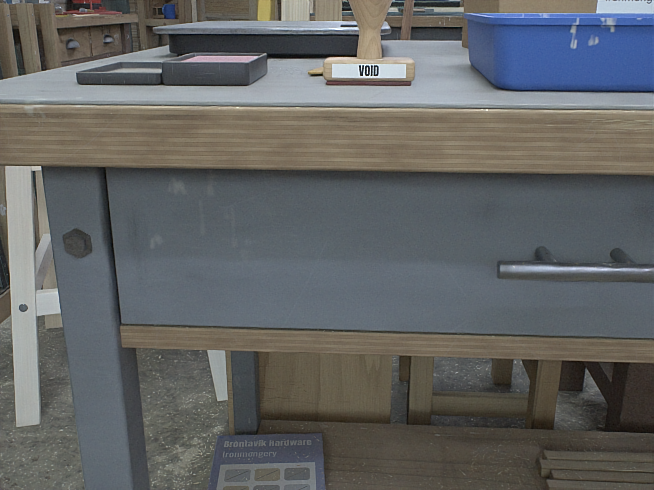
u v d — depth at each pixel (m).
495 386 1.749
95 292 0.500
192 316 0.509
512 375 1.801
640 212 0.464
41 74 0.548
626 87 0.440
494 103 0.395
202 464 1.452
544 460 1.077
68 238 0.483
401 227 0.477
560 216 0.468
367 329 0.504
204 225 0.485
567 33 0.429
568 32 0.428
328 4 1.166
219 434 1.553
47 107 0.408
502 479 1.065
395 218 0.475
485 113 0.394
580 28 0.427
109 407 0.531
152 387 1.742
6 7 2.104
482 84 0.486
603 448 1.139
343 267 0.489
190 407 1.656
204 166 0.414
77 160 0.417
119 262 0.498
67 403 1.672
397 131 0.400
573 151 0.398
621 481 1.034
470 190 0.466
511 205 0.468
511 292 0.488
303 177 0.470
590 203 0.464
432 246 0.480
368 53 0.476
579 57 0.434
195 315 0.508
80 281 0.498
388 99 0.410
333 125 0.401
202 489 1.378
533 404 1.339
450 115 0.396
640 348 0.498
